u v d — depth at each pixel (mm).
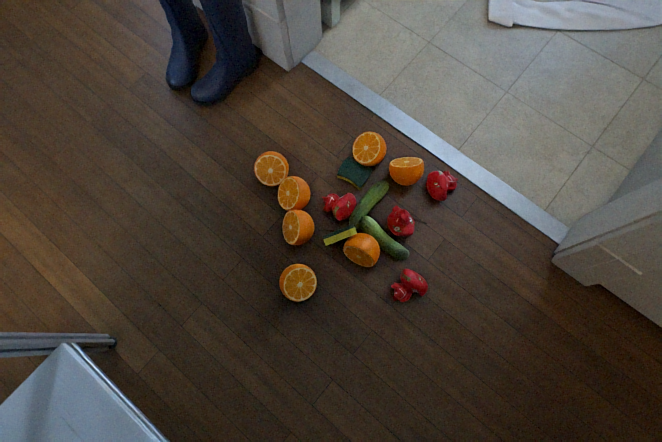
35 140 1225
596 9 1279
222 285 1081
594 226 947
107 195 1166
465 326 1031
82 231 1137
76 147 1214
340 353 1023
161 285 1086
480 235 1097
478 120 1195
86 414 788
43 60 1307
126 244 1122
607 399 973
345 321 1045
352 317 1047
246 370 1018
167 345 1042
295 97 1237
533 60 1248
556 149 1161
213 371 1020
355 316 1047
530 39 1270
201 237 1121
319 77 1255
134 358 1035
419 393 990
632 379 984
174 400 1004
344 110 1219
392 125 1196
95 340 951
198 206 1147
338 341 1031
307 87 1246
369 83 1243
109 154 1203
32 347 760
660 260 788
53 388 803
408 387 995
